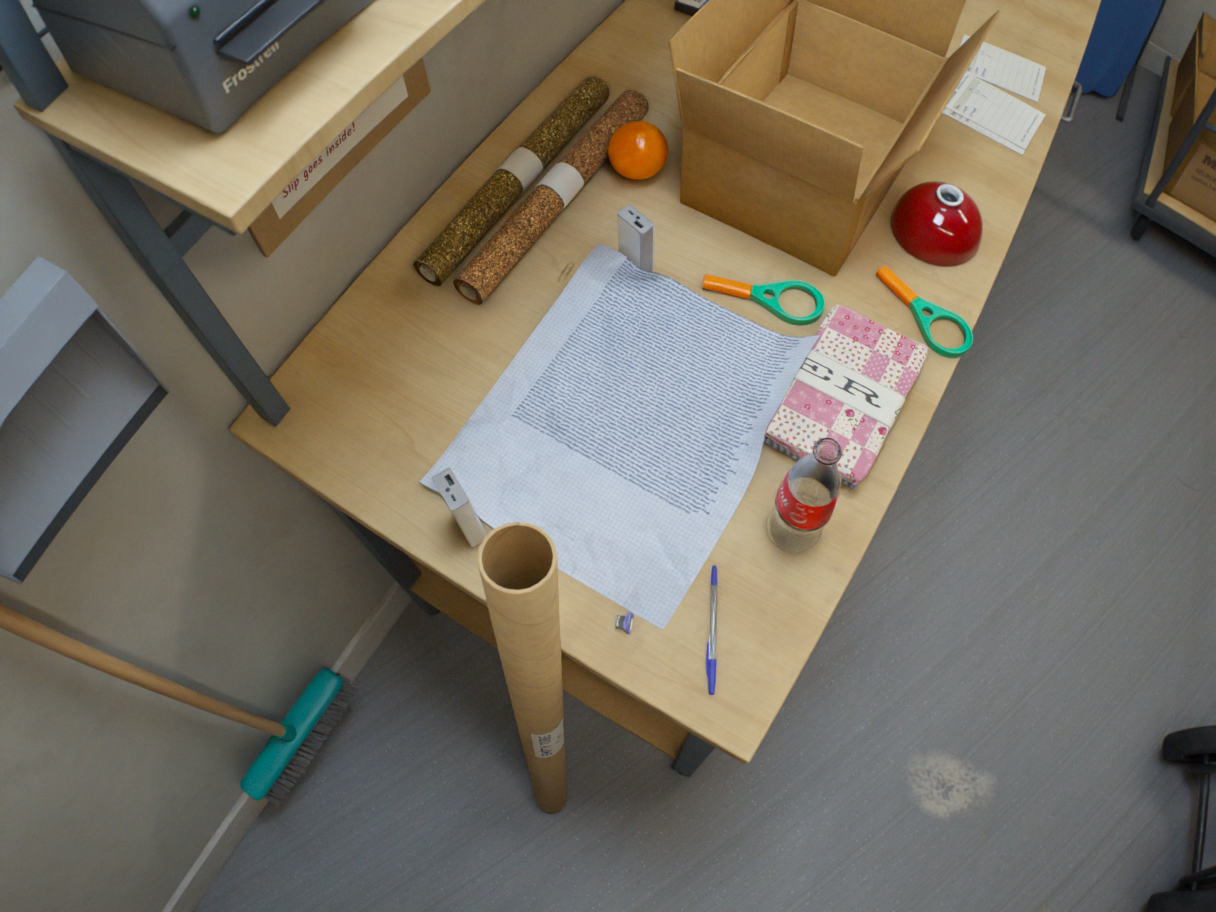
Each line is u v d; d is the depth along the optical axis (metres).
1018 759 1.586
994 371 1.971
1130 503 1.805
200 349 0.920
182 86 0.450
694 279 1.054
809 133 0.841
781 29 1.090
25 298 0.576
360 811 1.620
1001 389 1.950
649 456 0.953
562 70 1.235
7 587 0.795
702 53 0.946
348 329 1.050
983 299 1.023
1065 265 2.100
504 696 1.711
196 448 0.993
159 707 1.162
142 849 1.279
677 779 1.622
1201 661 1.629
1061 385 1.946
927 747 1.614
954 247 1.018
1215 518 1.771
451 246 1.041
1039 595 1.731
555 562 0.633
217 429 1.013
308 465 0.972
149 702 1.133
